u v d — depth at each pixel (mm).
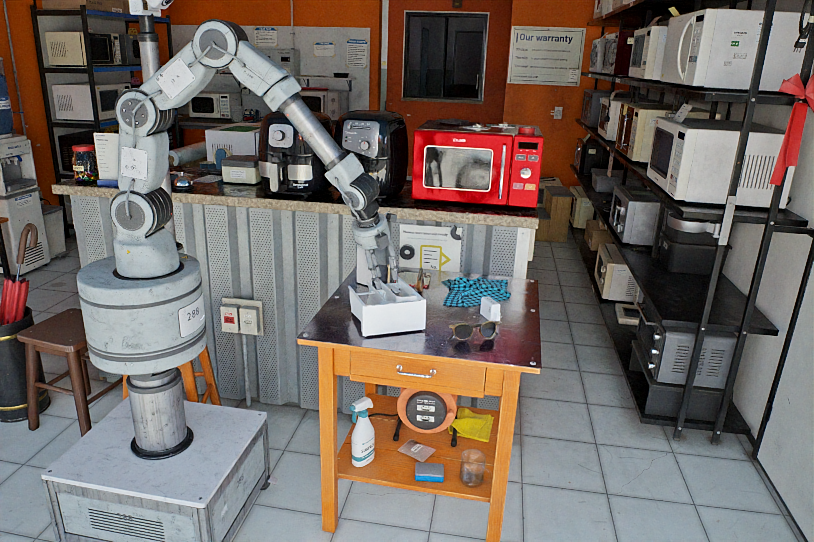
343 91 5944
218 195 2369
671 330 2475
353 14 5942
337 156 1535
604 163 5345
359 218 1604
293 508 2108
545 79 5830
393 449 2104
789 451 2158
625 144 3405
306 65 6177
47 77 4629
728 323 2387
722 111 3241
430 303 1995
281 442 2468
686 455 2456
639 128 3221
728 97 2093
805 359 2111
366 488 2220
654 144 2767
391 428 2223
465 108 7266
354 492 2198
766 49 1999
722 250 2250
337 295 2036
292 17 6008
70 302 3745
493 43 6962
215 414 2087
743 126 2096
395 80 7298
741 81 2235
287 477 2264
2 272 4124
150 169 1566
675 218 2386
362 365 1765
